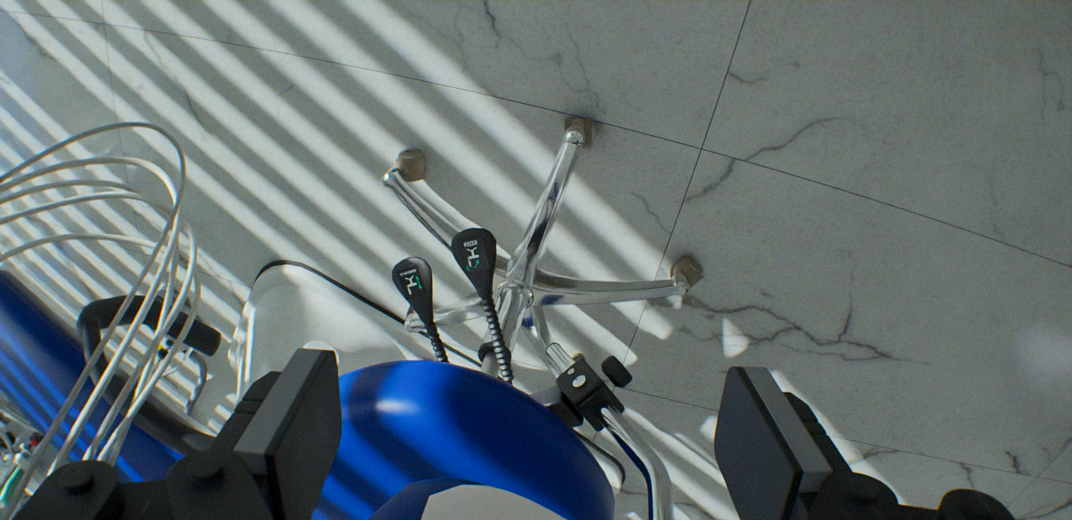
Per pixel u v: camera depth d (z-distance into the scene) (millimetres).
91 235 1018
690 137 1102
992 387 1293
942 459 1451
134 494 84
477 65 1094
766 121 1058
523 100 1118
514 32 1049
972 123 977
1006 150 988
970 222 1082
